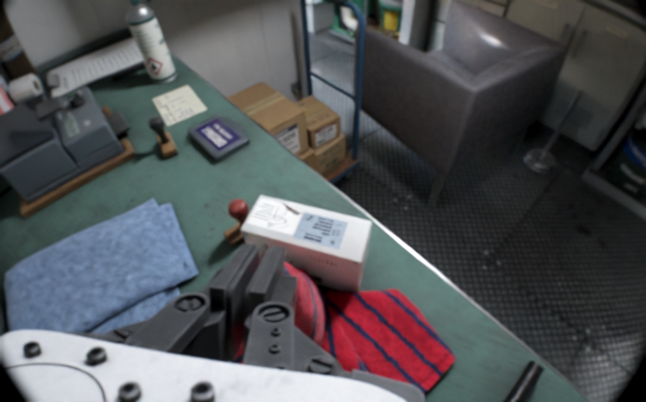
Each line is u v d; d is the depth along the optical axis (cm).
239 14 125.6
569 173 172.6
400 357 34.4
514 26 140.6
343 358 33.2
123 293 37.9
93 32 94.6
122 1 95.3
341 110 219.1
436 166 137.2
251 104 126.3
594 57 145.7
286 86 164.4
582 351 110.7
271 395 5.5
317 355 8.4
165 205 49.8
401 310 36.8
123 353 6.2
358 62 122.9
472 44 154.2
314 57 271.2
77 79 81.8
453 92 111.7
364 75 153.4
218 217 49.2
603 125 158.8
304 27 137.3
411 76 126.2
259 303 9.9
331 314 36.4
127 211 50.7
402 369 33.6
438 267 139.6
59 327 35.0
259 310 9.4
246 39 134.3
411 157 185.9
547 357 111.1
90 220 49.7
